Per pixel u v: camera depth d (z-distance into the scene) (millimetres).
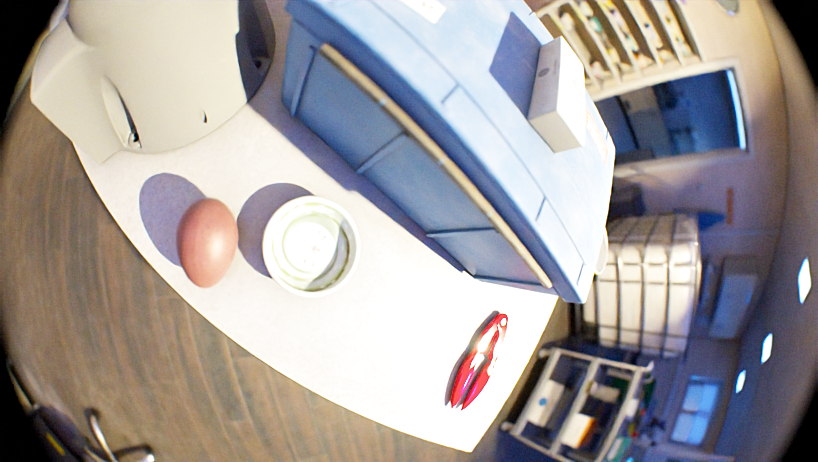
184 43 100
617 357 3231
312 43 139
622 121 3746
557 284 241
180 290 187
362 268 288
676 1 617
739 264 1617
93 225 510
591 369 1422
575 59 202
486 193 190
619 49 1509
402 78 137
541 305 464
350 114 195
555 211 204
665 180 2118
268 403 906
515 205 182
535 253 219
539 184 192
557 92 168
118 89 84
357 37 122
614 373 1546
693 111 2913
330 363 264
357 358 281
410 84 138
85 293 463
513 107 180
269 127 236
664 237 1432
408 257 318
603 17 1363
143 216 165
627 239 1705
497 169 168
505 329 393
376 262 297
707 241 2051
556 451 1277
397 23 131
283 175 246
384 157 227
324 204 249
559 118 169
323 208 253
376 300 296
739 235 1543
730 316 1932
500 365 403
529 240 208
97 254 523
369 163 241
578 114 183
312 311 258
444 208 246
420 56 139
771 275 1113
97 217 524
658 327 1379
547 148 202
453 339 351
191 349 757
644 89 3134
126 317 596
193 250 156
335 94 180
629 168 2412
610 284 1725
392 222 309
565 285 233
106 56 52
